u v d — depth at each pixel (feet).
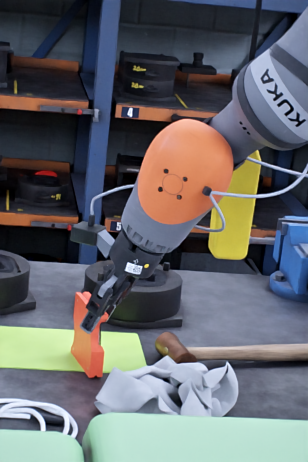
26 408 5.271
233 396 5.548
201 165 5.166
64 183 13.043
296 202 14.350
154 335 6.473
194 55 13.810
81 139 14.512
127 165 13.861
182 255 14.188
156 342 6.151
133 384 5.253
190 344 6.397
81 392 5.623
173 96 12.827
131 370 5.936
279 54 4.970
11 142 14.688
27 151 14.747
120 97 12.682
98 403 5.370
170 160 5.197
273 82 4.962
